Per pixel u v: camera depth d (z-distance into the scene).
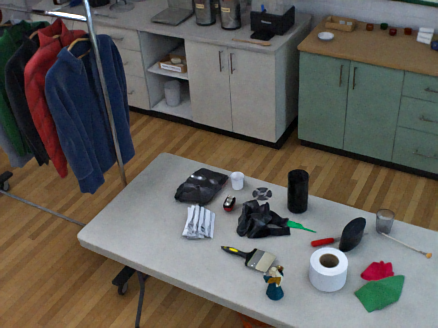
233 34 3.904
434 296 2.125
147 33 4.307
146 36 4.306
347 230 2.318
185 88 4.877
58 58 2.408
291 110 4.277
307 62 3.739
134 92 4.605
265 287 2.227
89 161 2.726
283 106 4.092
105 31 4.366
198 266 2.344
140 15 4.326
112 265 3.373
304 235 2.454
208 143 4.380
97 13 4.377
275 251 2.386
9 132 2.755
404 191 3.755
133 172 4.133
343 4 3.964
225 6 3.857
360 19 3.964
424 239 2.380
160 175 2.879
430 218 3.522
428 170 3.734
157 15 4.205
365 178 3.898
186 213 2.625
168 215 2.621
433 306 2.087
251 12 3.846
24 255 3.487
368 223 2.487
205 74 4.096
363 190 3.794
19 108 2.591
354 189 3.809
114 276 3.299
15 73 2.532
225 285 2.250
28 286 3.271
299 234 2.461
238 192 2.726
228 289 2.231
